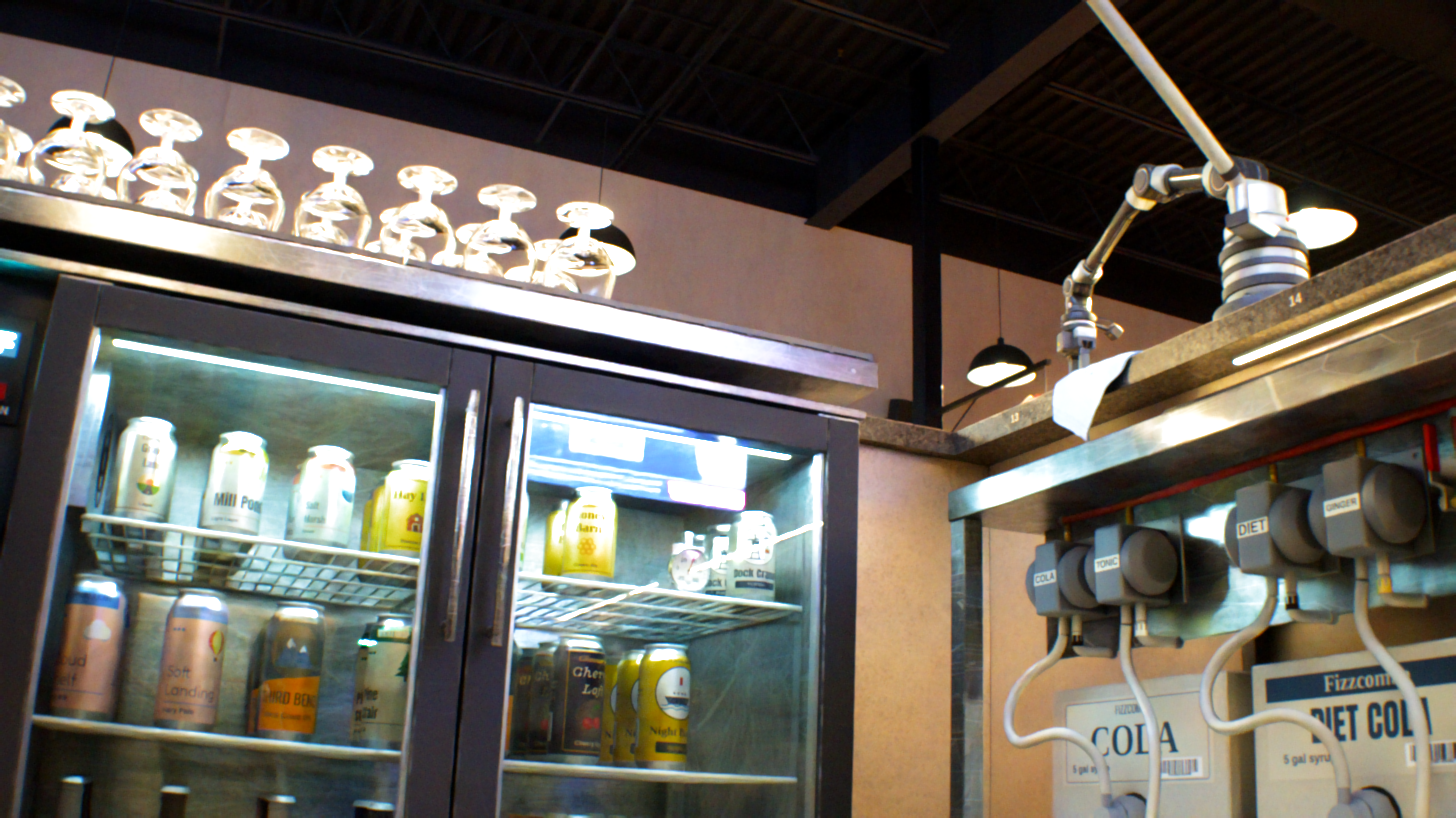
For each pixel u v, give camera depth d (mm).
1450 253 1459
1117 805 1336
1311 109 8075
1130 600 1353
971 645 1520
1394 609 1561
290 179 7330
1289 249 1868
